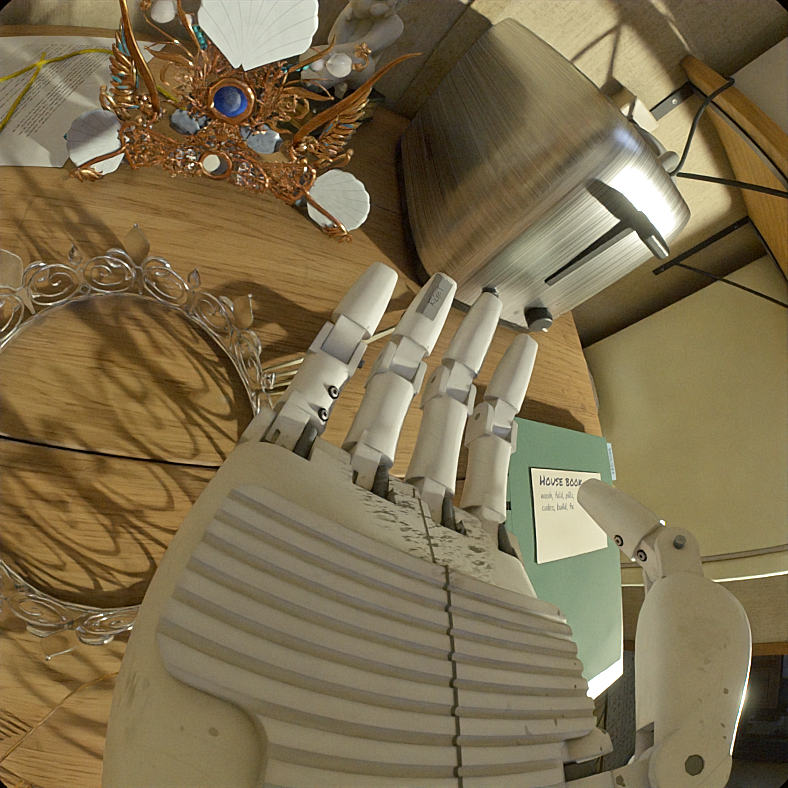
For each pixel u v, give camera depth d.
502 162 0.184
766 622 0.715
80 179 0.149
